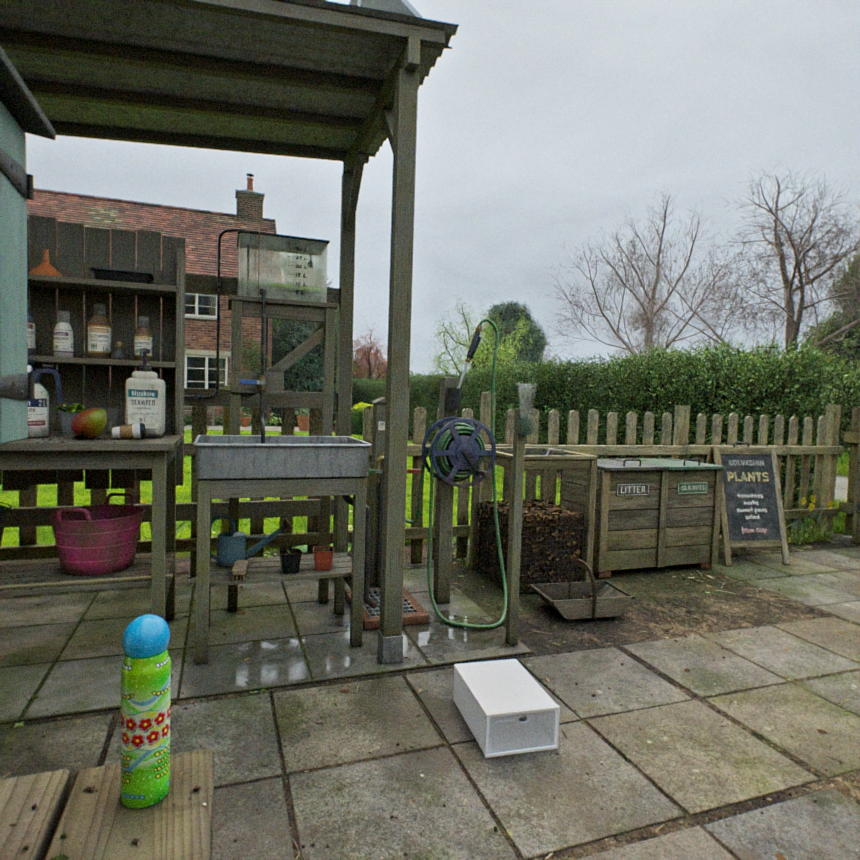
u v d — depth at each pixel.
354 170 2.983
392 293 2.221
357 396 21.812
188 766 0.422
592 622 2.804
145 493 5.743
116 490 5.780
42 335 2.478
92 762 1.632
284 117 2.731
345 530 2.764
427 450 2.829
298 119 2.752
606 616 2.819
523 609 2.936
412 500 3.605
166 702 0.385
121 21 2.064
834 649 2.568
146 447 2.078
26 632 2.464
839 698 2.132
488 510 3.398
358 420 15.197
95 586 2.129
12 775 1.566
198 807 0.380
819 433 4.757
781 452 4.575
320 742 1.759
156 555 2.146
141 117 2.779
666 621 2.846
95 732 1.774
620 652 2.469
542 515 3.151
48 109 2.658
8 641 2.372
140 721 0.374
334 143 3.163
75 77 2.415
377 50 2.303
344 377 3.228
